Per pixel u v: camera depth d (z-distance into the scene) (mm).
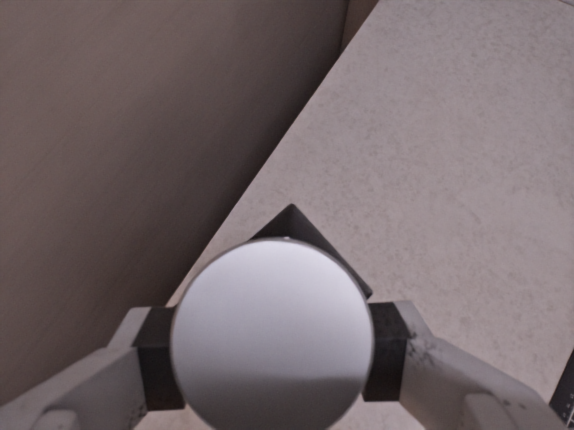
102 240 495
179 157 576
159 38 417
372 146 470
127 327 85
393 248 420
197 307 74
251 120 769
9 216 346
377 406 360
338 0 917
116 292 592
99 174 431
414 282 406
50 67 315
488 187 452
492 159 467
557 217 440
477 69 522
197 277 75
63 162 375
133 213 532
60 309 481
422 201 443
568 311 399
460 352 77
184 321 74
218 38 522
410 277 408
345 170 456
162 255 682
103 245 502
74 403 68
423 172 458
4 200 333
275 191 443
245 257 76
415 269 412
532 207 444
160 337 82
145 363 81
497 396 66
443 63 524
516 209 442
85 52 339
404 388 86
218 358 73
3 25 267
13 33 275
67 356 547
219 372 73
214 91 580
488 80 515
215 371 73
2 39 270
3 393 454
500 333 389
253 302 75
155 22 400
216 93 588
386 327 86
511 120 491
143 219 564
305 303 76
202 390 72
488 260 418
